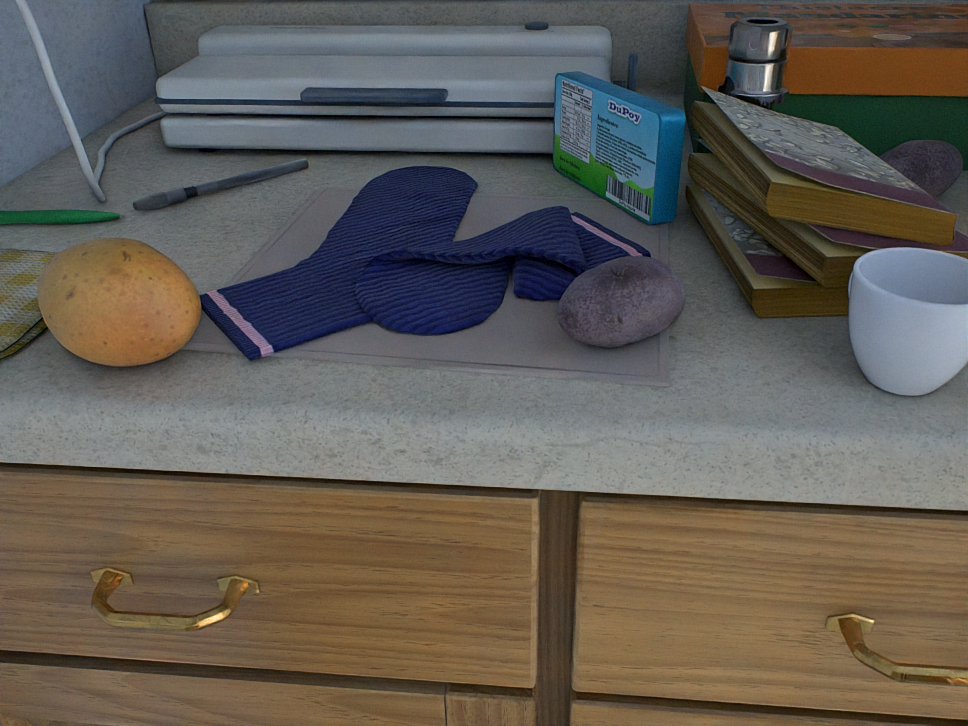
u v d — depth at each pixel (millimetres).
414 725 548
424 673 520
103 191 686
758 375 436
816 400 416
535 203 640
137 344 431
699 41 705
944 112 668
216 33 810
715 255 560
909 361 396
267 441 420
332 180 698
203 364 456
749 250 503
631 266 441
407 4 891
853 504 405
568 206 634
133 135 816
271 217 632
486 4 883
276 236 596
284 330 470
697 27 732
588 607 477
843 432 394
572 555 486
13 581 514
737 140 511
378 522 460
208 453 428
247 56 793
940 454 388
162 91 730
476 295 499
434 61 762
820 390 423
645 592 467
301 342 464
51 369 454
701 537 443
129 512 475
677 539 445
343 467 424
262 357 461
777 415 406
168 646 531
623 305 425
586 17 879
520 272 513
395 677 526
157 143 793
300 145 743
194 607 510
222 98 728
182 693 555
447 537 460
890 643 468
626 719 524
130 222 629
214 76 728
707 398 419
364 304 488
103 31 848
